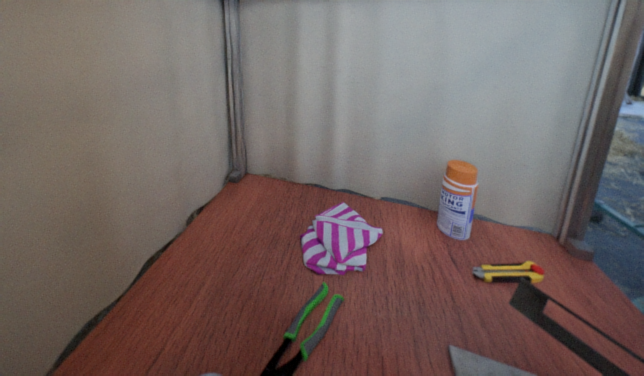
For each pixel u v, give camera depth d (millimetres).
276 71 941
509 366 442
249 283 600
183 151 774
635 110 3678
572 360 456
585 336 492
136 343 487
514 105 715
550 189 726
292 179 999
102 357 466
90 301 524
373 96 837
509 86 713
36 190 423
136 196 616
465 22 710
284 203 874
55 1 428
